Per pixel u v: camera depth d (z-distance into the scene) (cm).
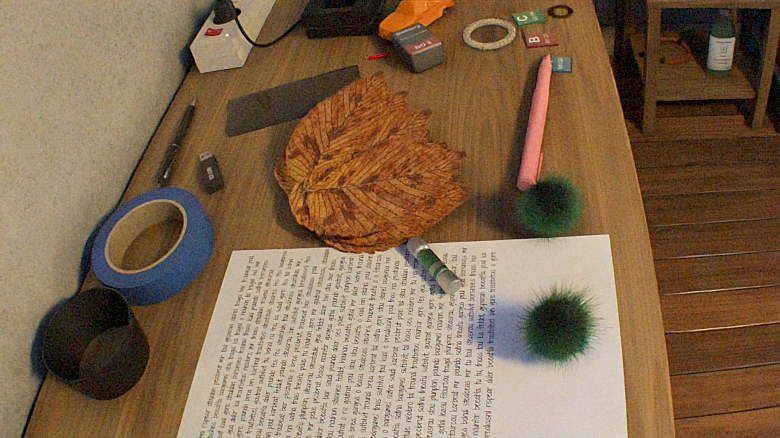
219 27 71.8
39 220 49.4
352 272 47.6
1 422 41.7
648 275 41.7
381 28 67.3
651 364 37.2
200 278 50.4
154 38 68.5
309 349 43.6
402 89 61.8
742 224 135.1
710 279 127.7
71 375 44.7
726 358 114.2
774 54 135.6
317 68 67.6
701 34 168.5
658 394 35.7
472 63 62.5
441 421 37.9
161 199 54.4
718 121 159.4
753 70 170.7
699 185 146.1
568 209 43.1
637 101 171.4
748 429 102.5
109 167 60.0
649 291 40.9
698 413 108.2
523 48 62.6
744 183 143.0
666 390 35.7
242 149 60.8
